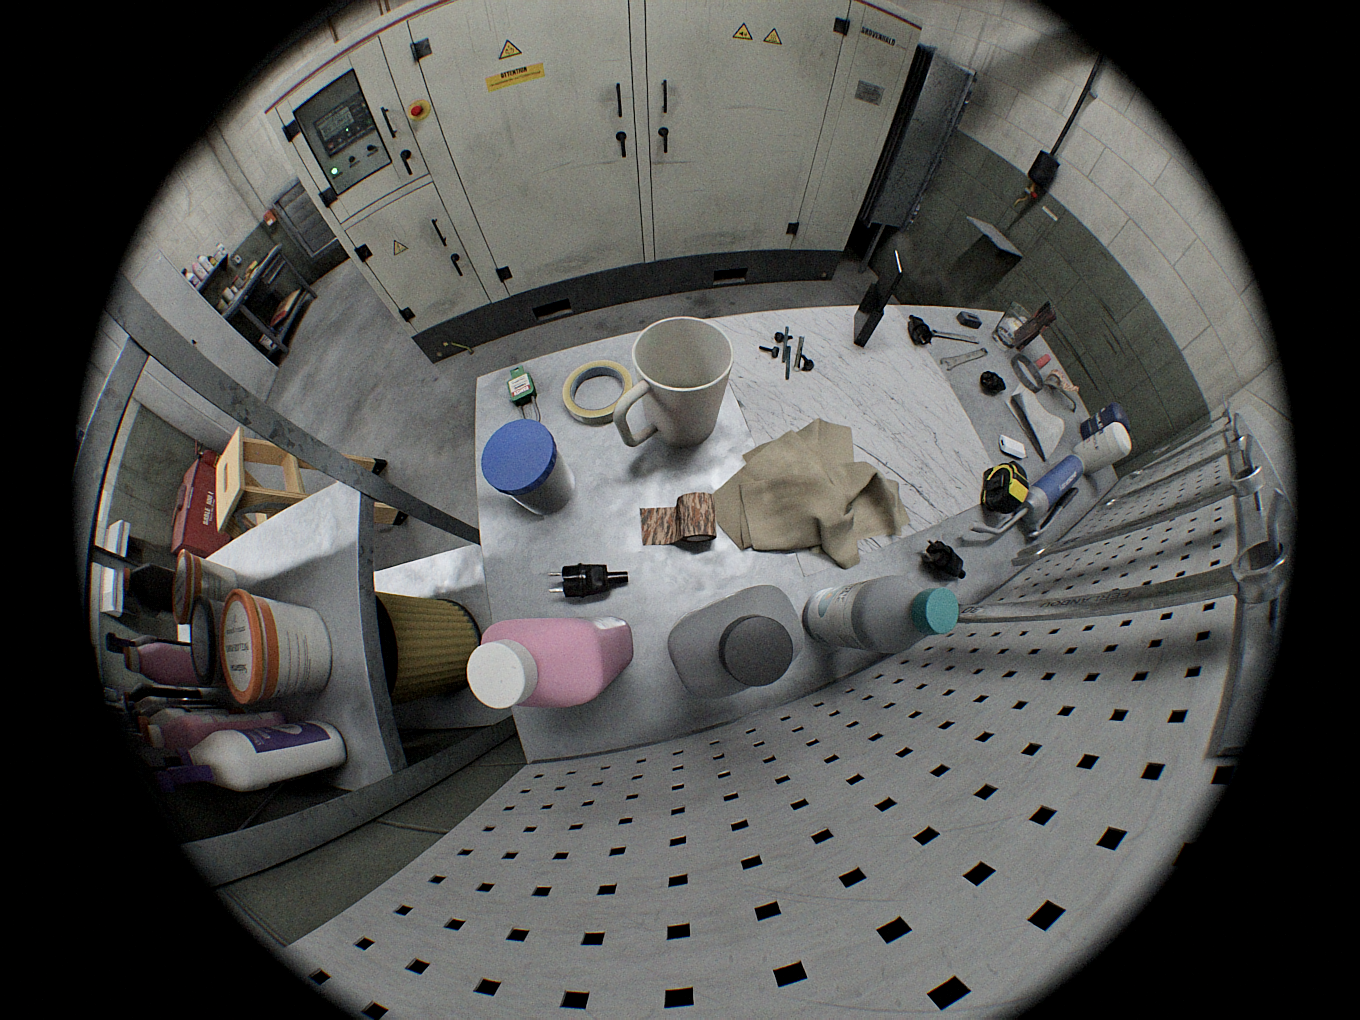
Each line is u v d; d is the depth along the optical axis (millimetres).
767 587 227
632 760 287
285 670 180
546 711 346
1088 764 59
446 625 544
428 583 672
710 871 110
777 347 498
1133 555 164
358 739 227
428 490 1323
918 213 1310
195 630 125
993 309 1164
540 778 264
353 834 123
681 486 440
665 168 1018
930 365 529
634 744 338
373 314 1773
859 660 372
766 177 1122
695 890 97
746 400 483
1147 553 142
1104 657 102
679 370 446
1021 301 984
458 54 315
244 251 959
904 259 1595
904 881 64
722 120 837
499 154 752
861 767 164
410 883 79
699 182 1111
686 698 358
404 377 1541
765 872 100
